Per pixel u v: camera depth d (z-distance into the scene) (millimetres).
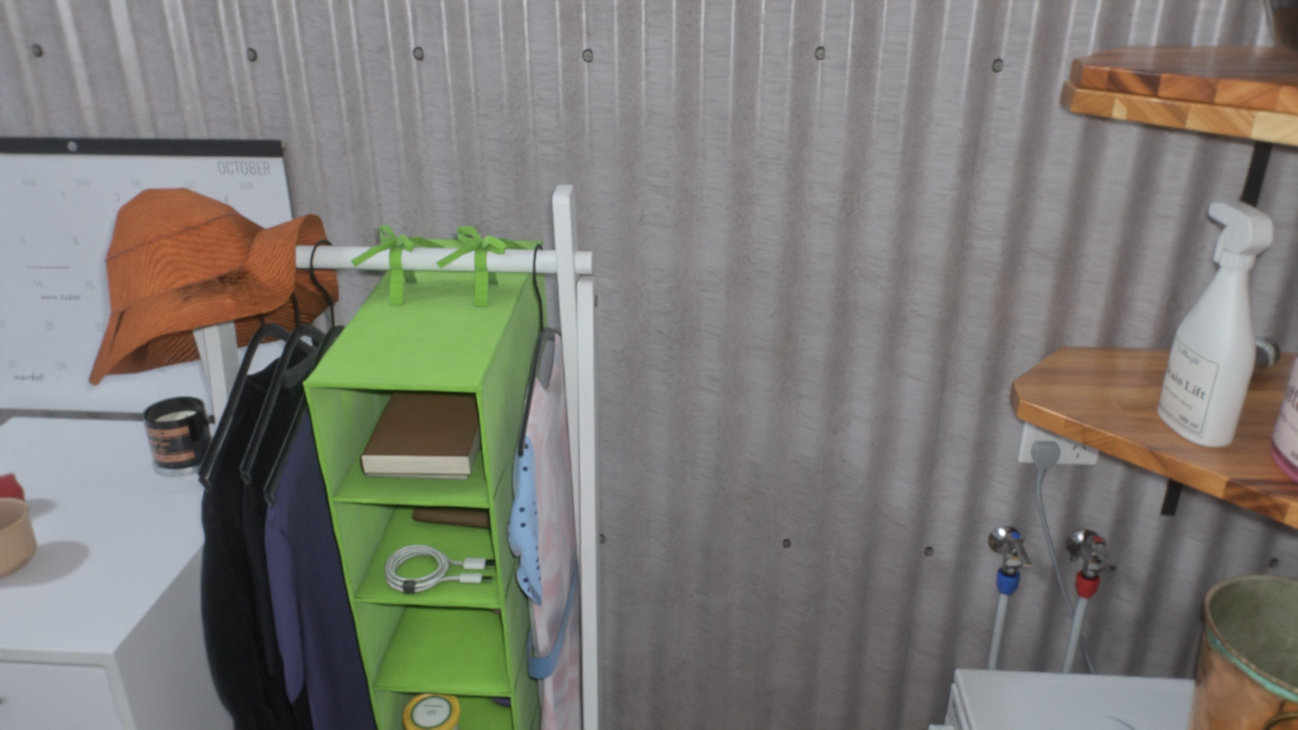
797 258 1387
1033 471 1501
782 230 1358
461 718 1267
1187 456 1109
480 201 1389
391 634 1202
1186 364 1130
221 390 1133
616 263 1397
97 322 1489
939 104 1286
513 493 1081
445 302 1084
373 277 1441
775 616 1654
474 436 1018
